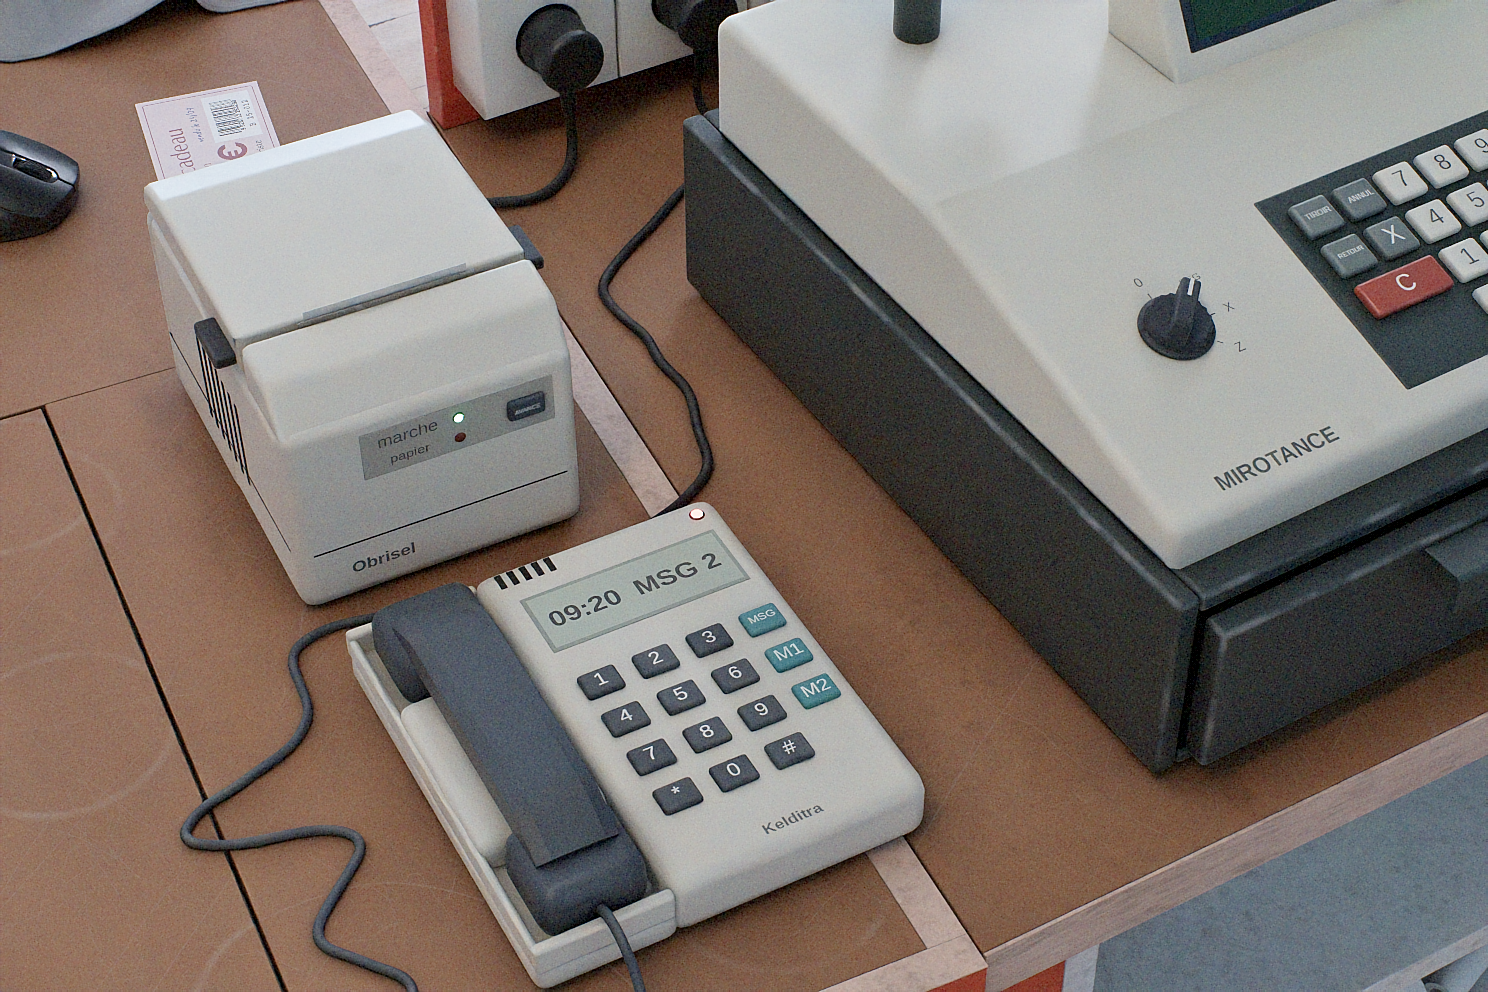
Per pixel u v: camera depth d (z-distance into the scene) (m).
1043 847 1.102
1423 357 1.119
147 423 1.301
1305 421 1.093
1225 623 1.063
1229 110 1.187
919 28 1.217
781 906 1.080
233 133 1.481
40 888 1.089
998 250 1.123
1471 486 1.169
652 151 1.466
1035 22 1.237
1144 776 1.130
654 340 1.346
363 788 1.128
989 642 1.189
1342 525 1.087
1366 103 1.201
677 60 1.532
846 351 1.233
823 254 1.222
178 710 1.161
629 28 1.449
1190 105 1.186
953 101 1.190
